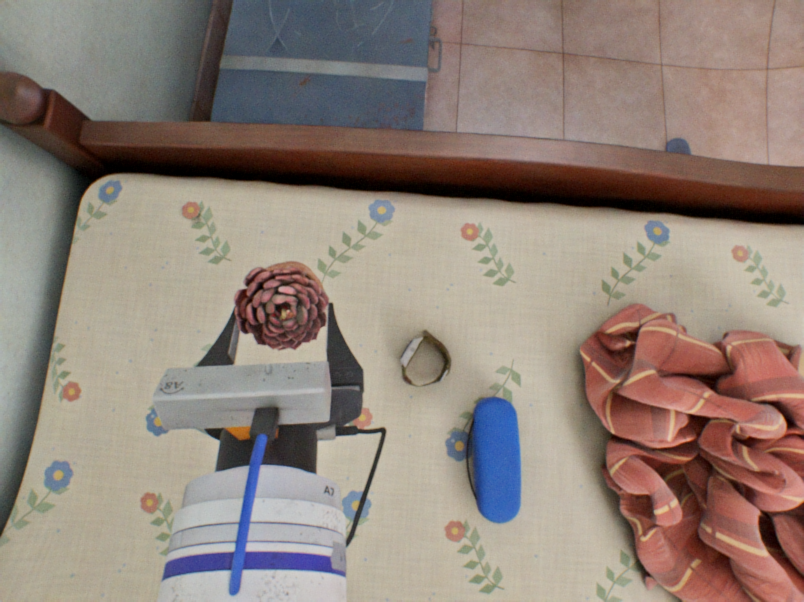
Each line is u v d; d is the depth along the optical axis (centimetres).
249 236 65.5
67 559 57.8
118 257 64.7
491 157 62.1
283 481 23.8
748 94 128.1
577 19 131.6
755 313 64.4
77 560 57.8
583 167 62.2
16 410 66.5
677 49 130.4
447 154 62.2
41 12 67.6
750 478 51.1
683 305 64.7
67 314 63.7
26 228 65.7
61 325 63.8
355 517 27.7
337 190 68.6
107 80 80.9
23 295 66.1
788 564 54.2
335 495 26.2
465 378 62.5
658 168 62.4
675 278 65.3
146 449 60.4
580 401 62.0
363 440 60.8
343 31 94.1
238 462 25.6
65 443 60.3
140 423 60.9
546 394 62.1
